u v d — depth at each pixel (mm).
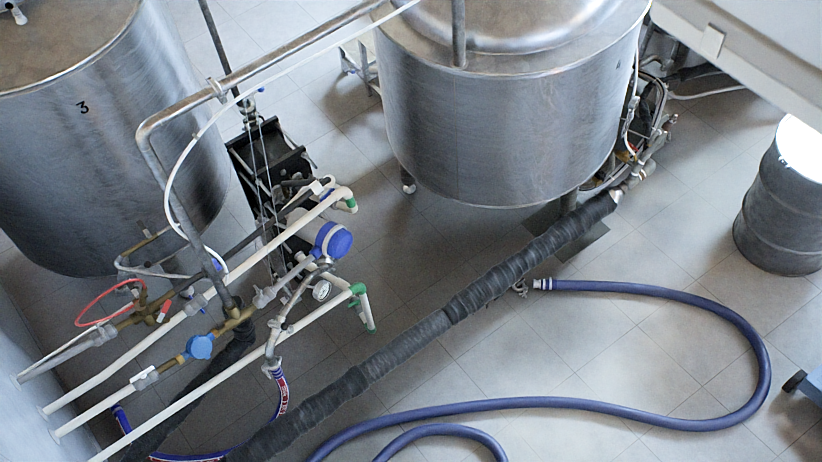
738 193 4437
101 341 3171
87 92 3036
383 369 3659
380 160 4711
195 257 4418
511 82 3199
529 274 4238
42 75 2918
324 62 5169
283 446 3501
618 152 4113
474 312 3837
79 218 3486
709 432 3739
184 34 5374
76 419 3121
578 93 3348
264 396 3955
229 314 3301
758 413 3776
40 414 3138
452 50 3106
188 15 5471
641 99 4371
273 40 5301
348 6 5437
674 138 4669
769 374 3822
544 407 3822
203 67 5202
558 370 3938
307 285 3430
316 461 3724
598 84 3384
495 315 4119
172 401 3503
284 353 4073
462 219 4451
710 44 924
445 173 3789
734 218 4352
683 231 4327
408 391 3923
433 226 4438
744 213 4105
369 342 4078
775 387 3838
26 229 3577
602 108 3559
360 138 4810
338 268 4326
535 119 3390
